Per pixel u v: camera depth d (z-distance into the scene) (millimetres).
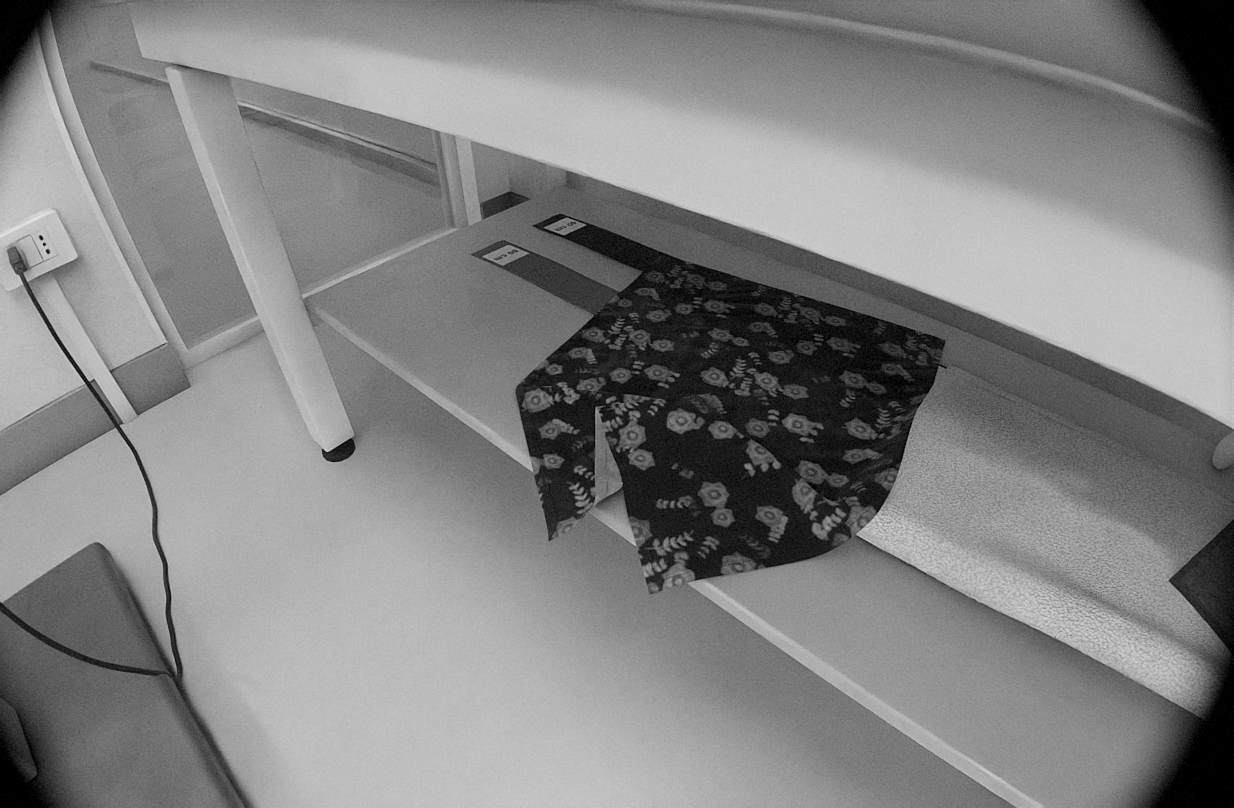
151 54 586
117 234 896
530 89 249
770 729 611
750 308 710
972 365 630
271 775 572
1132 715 344
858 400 584
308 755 589
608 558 775
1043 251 151
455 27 259
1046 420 530
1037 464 493
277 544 792
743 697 638
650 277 769
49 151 726
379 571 762
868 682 378
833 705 628
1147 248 132
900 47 119
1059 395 592
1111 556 419
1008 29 99
